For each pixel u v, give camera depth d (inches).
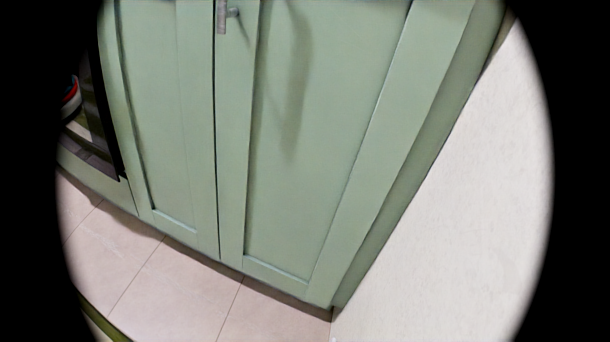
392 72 11.20
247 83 13.60
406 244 14.43
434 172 13.34
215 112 15.27
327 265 20.28
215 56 13.24
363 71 11.85
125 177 22.74
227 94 14.33
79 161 24.26
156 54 14.51
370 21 10.59
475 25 9.59
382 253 18.23
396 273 14.61
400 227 16.18
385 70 11.53
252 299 28.16
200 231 23.16
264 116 14.79
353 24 10.86
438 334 8.68
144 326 22.66
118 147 20.89
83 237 26.75
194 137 16.90
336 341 23.44
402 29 10.37
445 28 9.55
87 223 28.29
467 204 9.41
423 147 13.38
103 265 25.44
